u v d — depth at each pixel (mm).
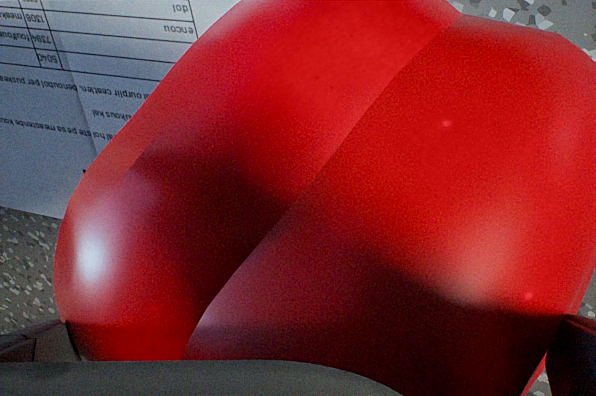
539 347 135
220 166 133
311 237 130
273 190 133
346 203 131
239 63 138
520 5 222
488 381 128
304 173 133
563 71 141
